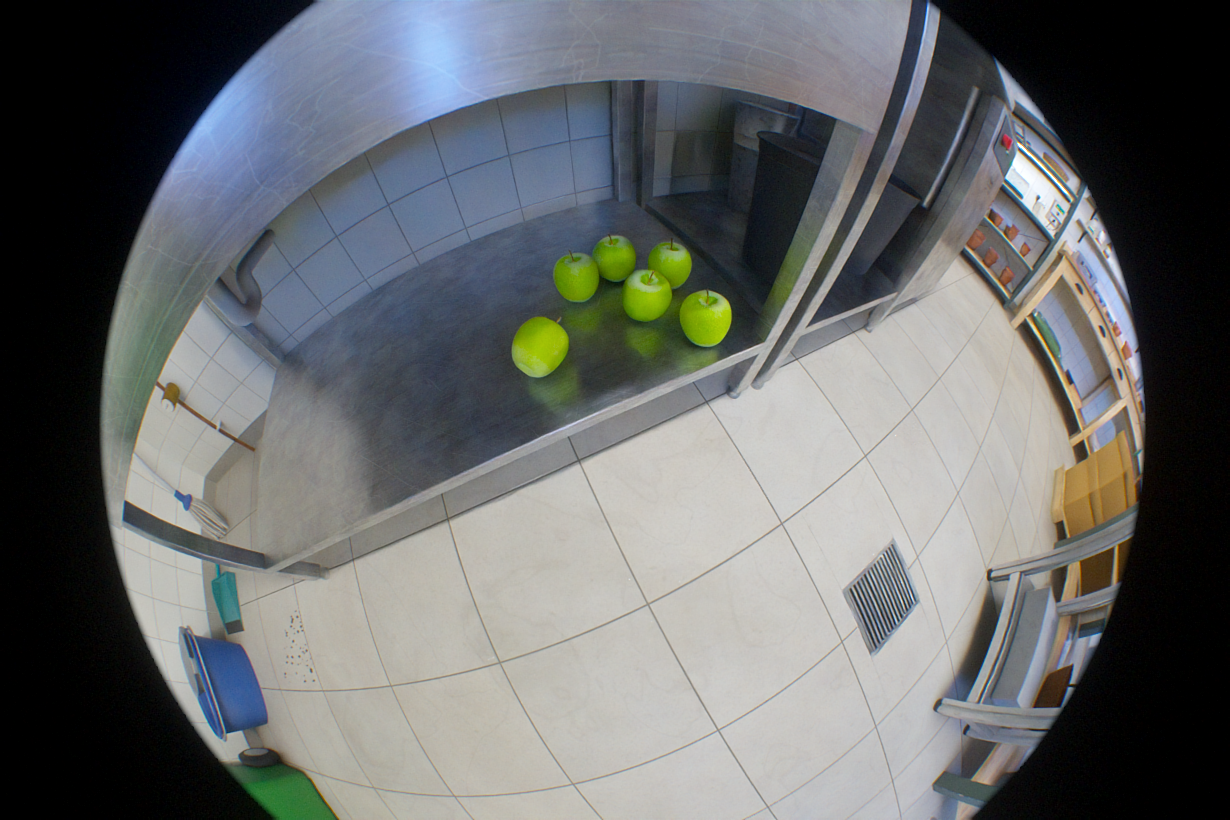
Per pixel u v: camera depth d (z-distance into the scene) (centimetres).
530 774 31.6
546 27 5.0
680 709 38.8
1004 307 102.9
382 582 47.2
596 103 45.0
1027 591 22.3
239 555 22.3
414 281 56.6
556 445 60.6
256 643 31.0
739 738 35.0
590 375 43.6
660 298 42.0
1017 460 53.8
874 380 67.5
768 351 49.9
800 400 64.6
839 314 52.5
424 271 58.0
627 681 41.6
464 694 38.9
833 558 49.3
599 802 28.8
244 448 57.4
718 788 29.5
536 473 58.1
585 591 48.8
